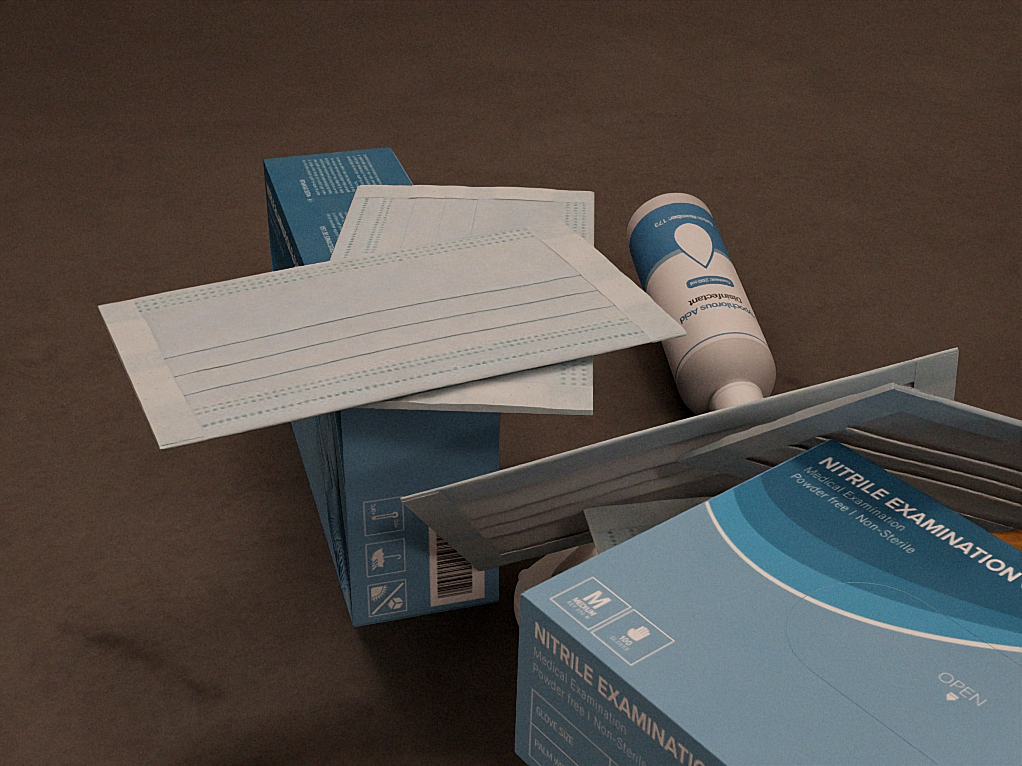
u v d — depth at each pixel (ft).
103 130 3.297
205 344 1.590
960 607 1.235
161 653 1.773
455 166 3.128
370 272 1.735
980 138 3.295
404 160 3.155
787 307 2.573
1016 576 1.271
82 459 2.139
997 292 2.630
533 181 3.059
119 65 3.693
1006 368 2.392
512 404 1.513
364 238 1.858
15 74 3.627
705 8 4.170
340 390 1.508
